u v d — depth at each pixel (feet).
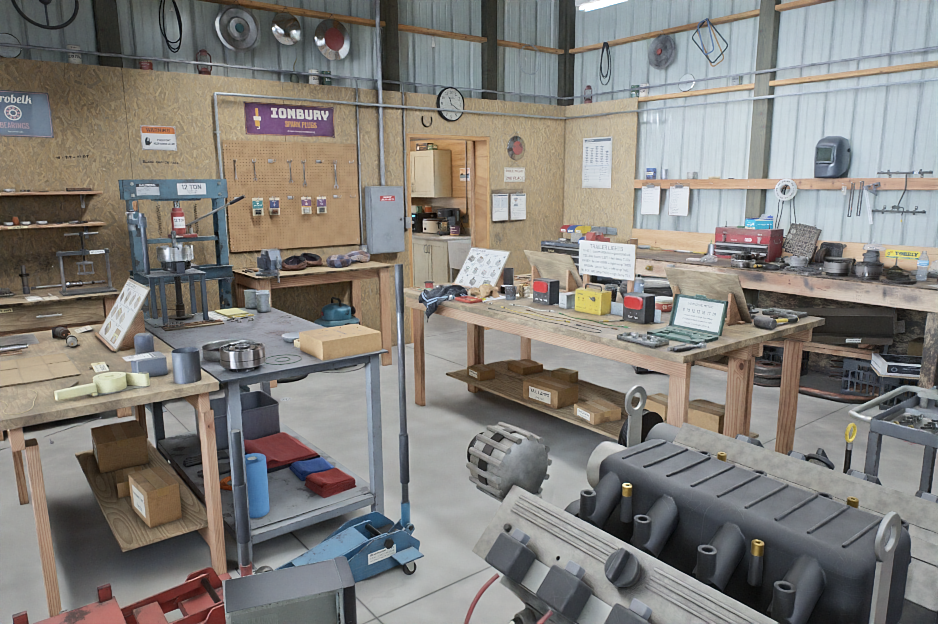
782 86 19.076
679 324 11.213
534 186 24.722
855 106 17.693
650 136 22.794
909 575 3.273
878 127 17.269
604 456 3.989
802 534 2.952
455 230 28.992
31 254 15.544
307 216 19.441
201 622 7.632
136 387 8.277
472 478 3.800
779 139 19.339
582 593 2.920
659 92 22.307
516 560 3.162
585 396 14.548
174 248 11.850
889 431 6.960
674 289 12.387
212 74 17.776
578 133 24.719
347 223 20.252
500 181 23.707
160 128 16.793
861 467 12.580
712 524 3.237
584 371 19.013
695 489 3.381
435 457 13.163
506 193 23.907
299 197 19.207
